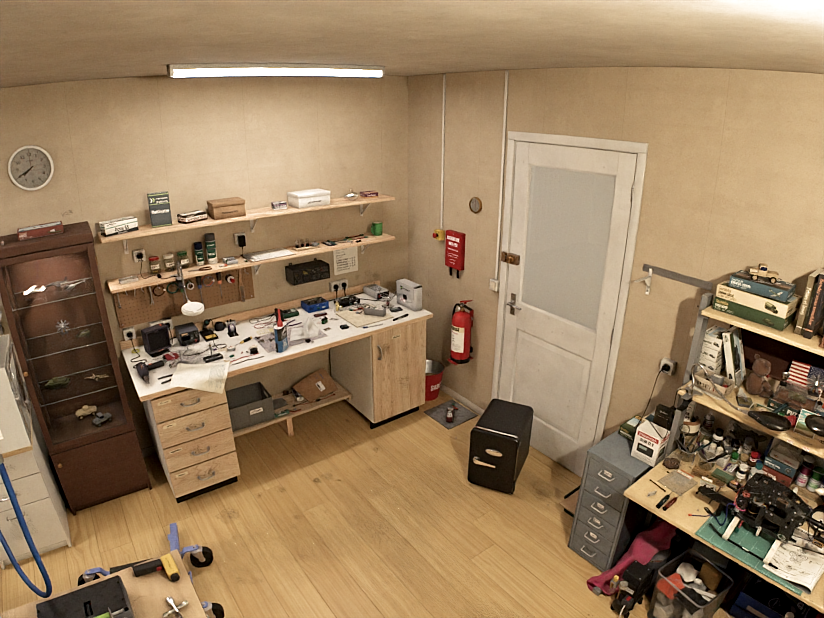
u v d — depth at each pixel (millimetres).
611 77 2494
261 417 3527
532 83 2907
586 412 3131
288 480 3264
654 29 1286
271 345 3198
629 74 2410
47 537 2477
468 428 3831
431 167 3826
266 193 3427
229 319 3508
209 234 3174
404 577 2560
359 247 4012
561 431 3353
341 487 3214
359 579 2543
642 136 2442
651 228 2522
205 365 2940
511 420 3173
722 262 2257
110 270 2955
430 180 3869
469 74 3293
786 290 1812
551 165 2946
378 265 4173
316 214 3703
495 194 3361
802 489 2003
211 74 2345
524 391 3551
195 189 3131
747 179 2076
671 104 2277
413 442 3669
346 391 3957
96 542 2653
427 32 1571
